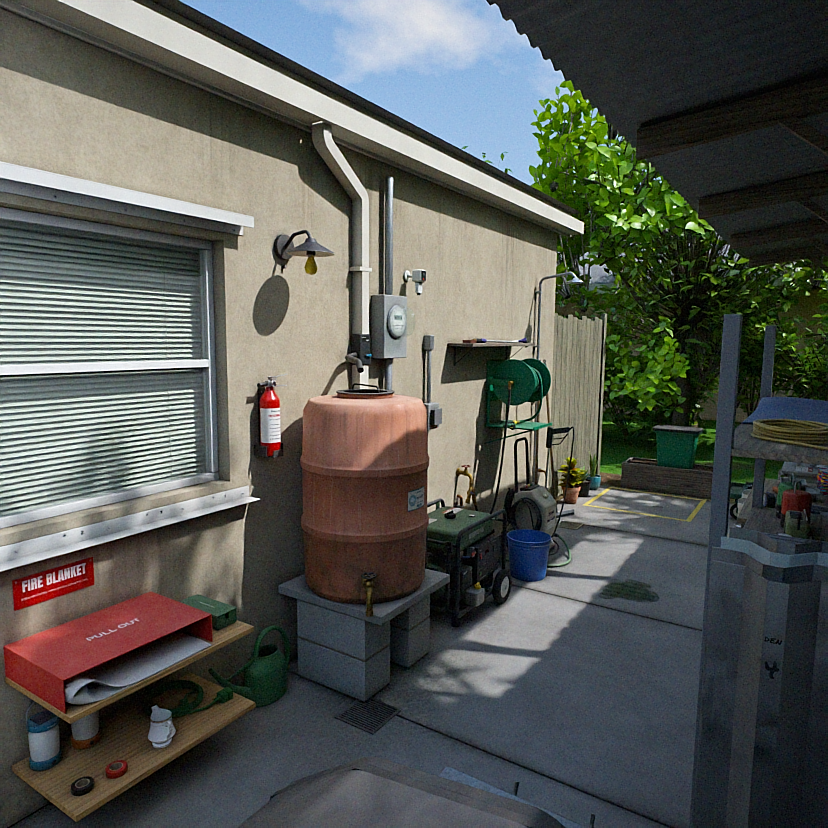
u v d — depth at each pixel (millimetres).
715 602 1085
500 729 2523
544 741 2450
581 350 6426
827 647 999
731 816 1091
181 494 2456
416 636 3005
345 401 2678
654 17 1380
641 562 4430
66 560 2094
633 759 2349
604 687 2834
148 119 2223
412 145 3349
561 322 5883
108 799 1868
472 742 2440
